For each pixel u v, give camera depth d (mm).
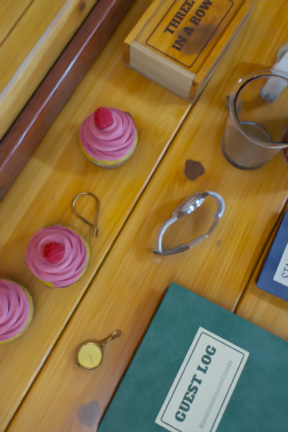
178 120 517
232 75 535
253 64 540
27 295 431
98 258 473
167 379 426
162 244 479
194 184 498
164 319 440
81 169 497
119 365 446
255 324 462
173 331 437
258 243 484
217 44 491
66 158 500
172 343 434
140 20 495
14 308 405
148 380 425
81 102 518
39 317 455
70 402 436
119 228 483
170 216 487
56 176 494
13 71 409
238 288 470
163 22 503
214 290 469
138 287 467
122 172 498
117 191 492
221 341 436
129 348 451
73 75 490
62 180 493
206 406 421
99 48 522
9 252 471
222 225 487
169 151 507
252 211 493
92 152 463
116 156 462
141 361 429
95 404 436
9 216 480
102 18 490
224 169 504
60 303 459
